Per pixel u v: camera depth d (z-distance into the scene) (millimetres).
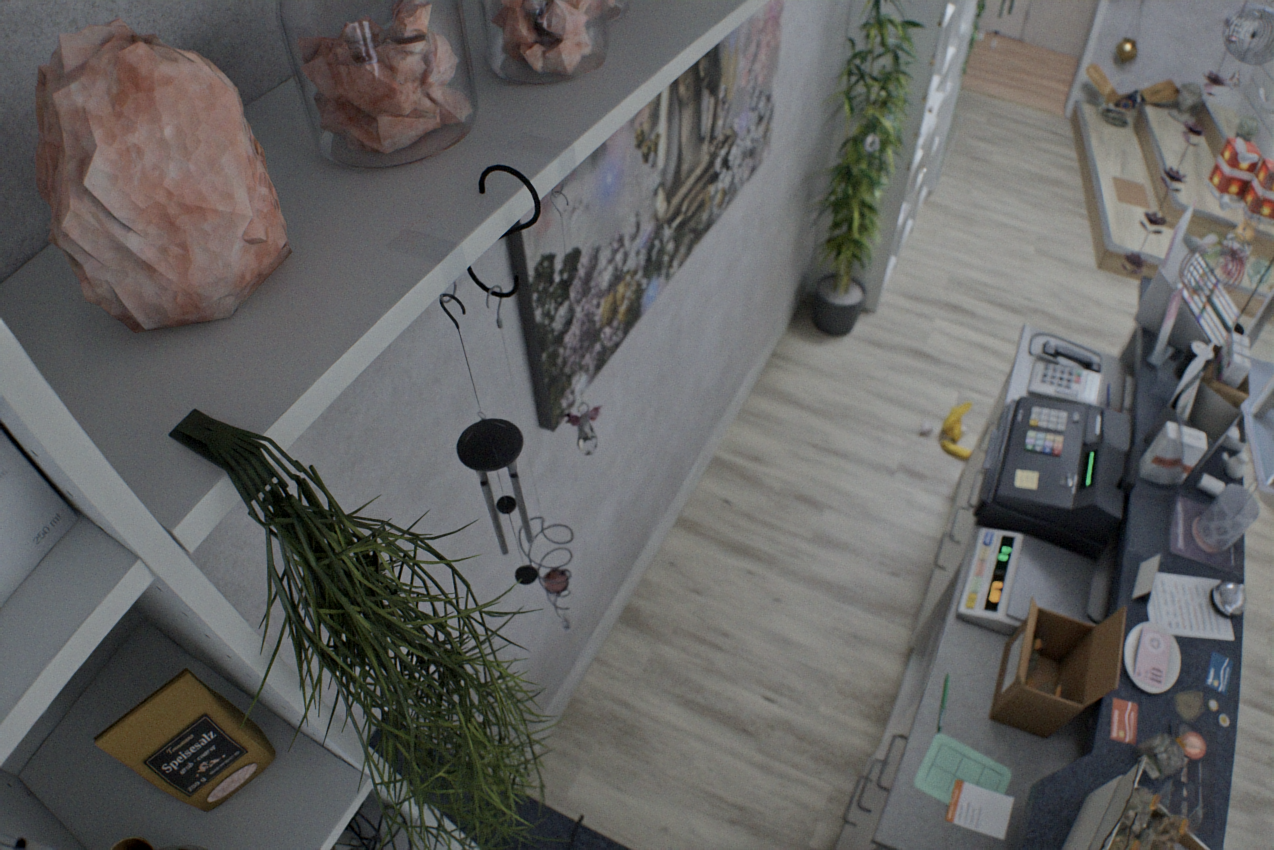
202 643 531
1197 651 1370
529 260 1200
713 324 2399
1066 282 3701
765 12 1737
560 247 1275
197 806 605
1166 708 1300
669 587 2651
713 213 1918
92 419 409
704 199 1822
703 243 2039
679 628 2551
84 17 485
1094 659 1376
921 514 2820
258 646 447
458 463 1293
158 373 432
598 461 1903
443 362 1148
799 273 3356
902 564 2686
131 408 414
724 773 2238
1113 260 3701
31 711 305
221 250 425
